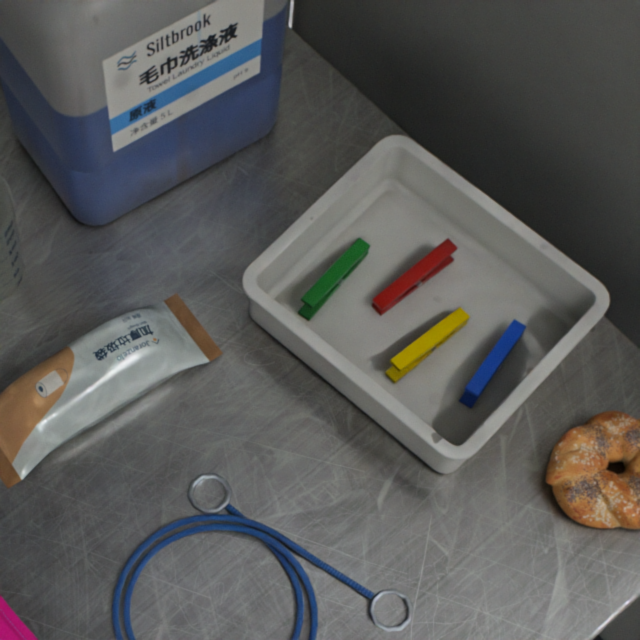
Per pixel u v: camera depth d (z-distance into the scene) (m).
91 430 0.875
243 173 0.937
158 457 0.868
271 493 0.859
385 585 0.837
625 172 1.011
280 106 0.955
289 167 0.938
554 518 0.849
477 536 0.847
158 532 0.846
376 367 0.882
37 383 0.833
